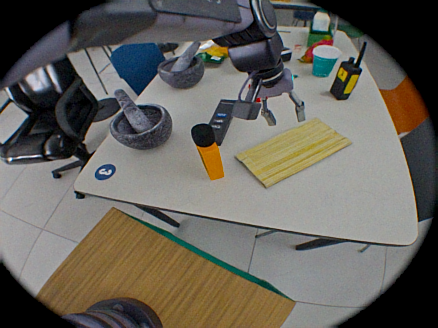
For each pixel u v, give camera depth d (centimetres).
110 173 48.1
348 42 73.4
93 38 7.9
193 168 45.5
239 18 13.6
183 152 48.7
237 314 40.2
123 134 43.9
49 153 89.8
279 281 88.1
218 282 45.0
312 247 73.8
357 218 33.7
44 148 89.8
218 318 40.2
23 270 105.8
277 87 25.4
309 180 39.6
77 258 52.8
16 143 94.6
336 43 73.2
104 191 45.3
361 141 43.1
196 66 57.5
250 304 41.1
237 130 50.4
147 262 50.0
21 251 114.0
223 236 104.7
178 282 46.1
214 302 42.4
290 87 25.1
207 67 71.7
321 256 91.4
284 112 51.9
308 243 76.8
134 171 47.4
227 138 49.3
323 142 43.6
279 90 25.9
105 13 6.5
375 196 35.4
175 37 12.9
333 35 63.2
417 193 53.7
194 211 39.3
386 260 83.8
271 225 35.6
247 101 21.3
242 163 44.3
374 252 87.5
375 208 34.1
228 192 40.7
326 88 55.7
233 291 43.3
